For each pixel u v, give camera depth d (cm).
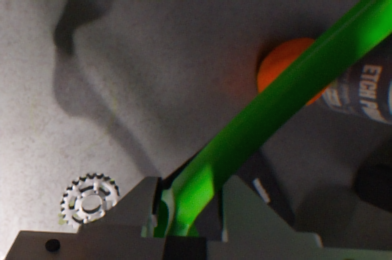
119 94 40.5
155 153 44.0
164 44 39.3
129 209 18.2
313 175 49.4
